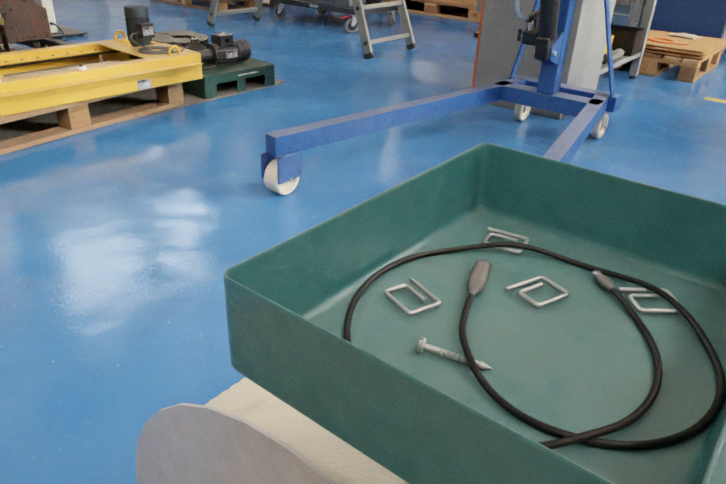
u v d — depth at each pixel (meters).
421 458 0.251
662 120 3.246
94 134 2.725
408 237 0.440
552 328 0.367
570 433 0.287
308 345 0.273
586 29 3.062
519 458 0.216
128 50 3.014
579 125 2.351
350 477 0.396
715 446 0.212
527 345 0.352
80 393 1.286
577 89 2.855
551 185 0.467
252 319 0.294
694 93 3.798
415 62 4.304
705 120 3.276
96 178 2.291
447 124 3.046
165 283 1.672
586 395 0.316
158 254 1.810
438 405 0.233
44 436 1.179
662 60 4.101
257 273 0.322
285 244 0.332
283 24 5.530
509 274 0.421
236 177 2.348
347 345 0.255
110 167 2.391
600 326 0.371
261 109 3.158
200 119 2.972
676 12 4.756
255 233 1.949
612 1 3.231
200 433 0.464
